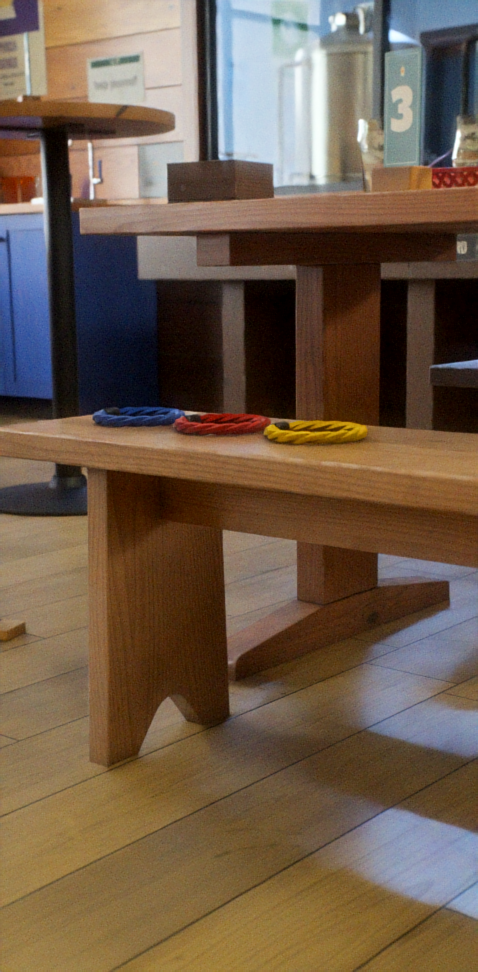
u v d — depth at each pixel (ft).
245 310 15.200
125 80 18.591
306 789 5.522
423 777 5.638
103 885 4.708
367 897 4.597
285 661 7.247
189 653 6.141
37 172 20.043
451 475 4.392
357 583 7.738
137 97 18.494
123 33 18.496
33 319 18.201
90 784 5.607
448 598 8.538
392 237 7.582
